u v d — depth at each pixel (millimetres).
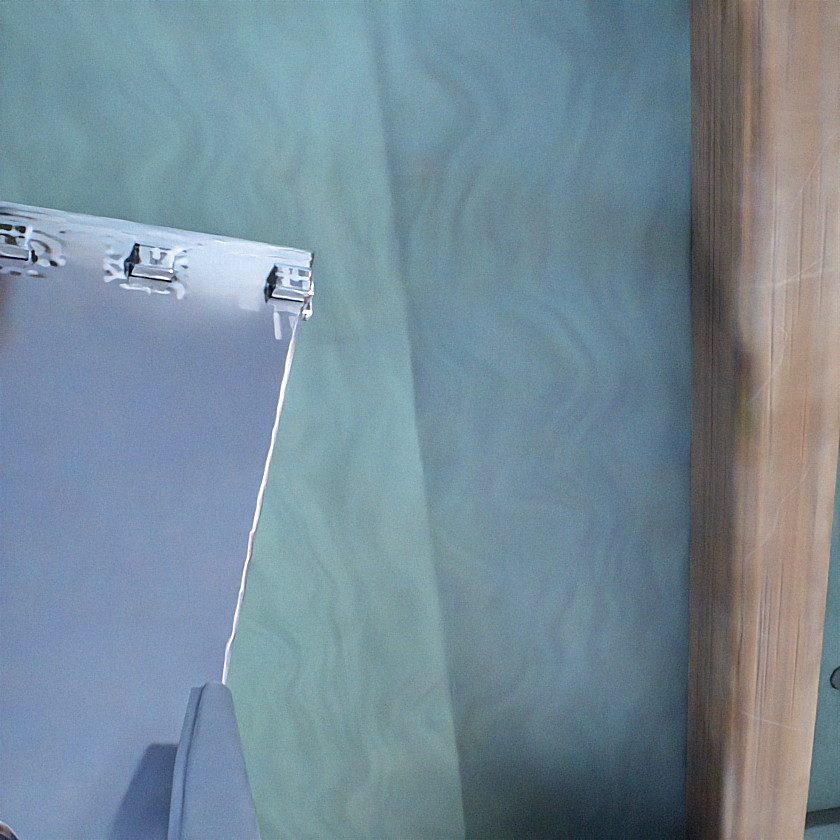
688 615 321
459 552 304
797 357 255
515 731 334
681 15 247
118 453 197
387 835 348
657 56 250
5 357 200
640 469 298
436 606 311
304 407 280
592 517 303
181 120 246
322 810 341
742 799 317
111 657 183
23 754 174
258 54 242
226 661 187
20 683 178
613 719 336
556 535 304
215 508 197
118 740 178
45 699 178
